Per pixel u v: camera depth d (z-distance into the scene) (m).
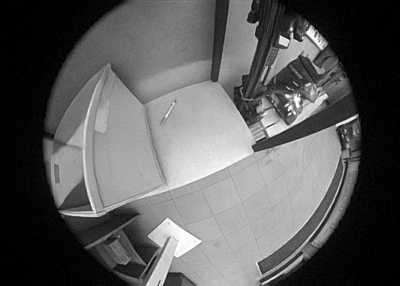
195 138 0.348
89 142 0.078
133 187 0.150
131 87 0.288
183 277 0.381
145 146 0.280
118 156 0.144
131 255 0.297
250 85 0.279
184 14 0.115
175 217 0.700
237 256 0.533
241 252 0.549
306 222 0.530
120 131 0.174
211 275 0.427
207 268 0.483
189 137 0.350
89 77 0.129
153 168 0.274
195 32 0.188
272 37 0.102
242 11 0.110
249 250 0.548
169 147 0.341
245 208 0.711
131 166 0.174
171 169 0.321
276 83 0.339
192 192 0.766
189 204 0.737
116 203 0.091
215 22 0.150
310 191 0.671
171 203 0.738
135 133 0.244
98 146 0.099
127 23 0.073
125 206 0.703
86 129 0.075
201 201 0.744
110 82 0.152
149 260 0.352
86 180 0.057
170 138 0.350
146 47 0.178
